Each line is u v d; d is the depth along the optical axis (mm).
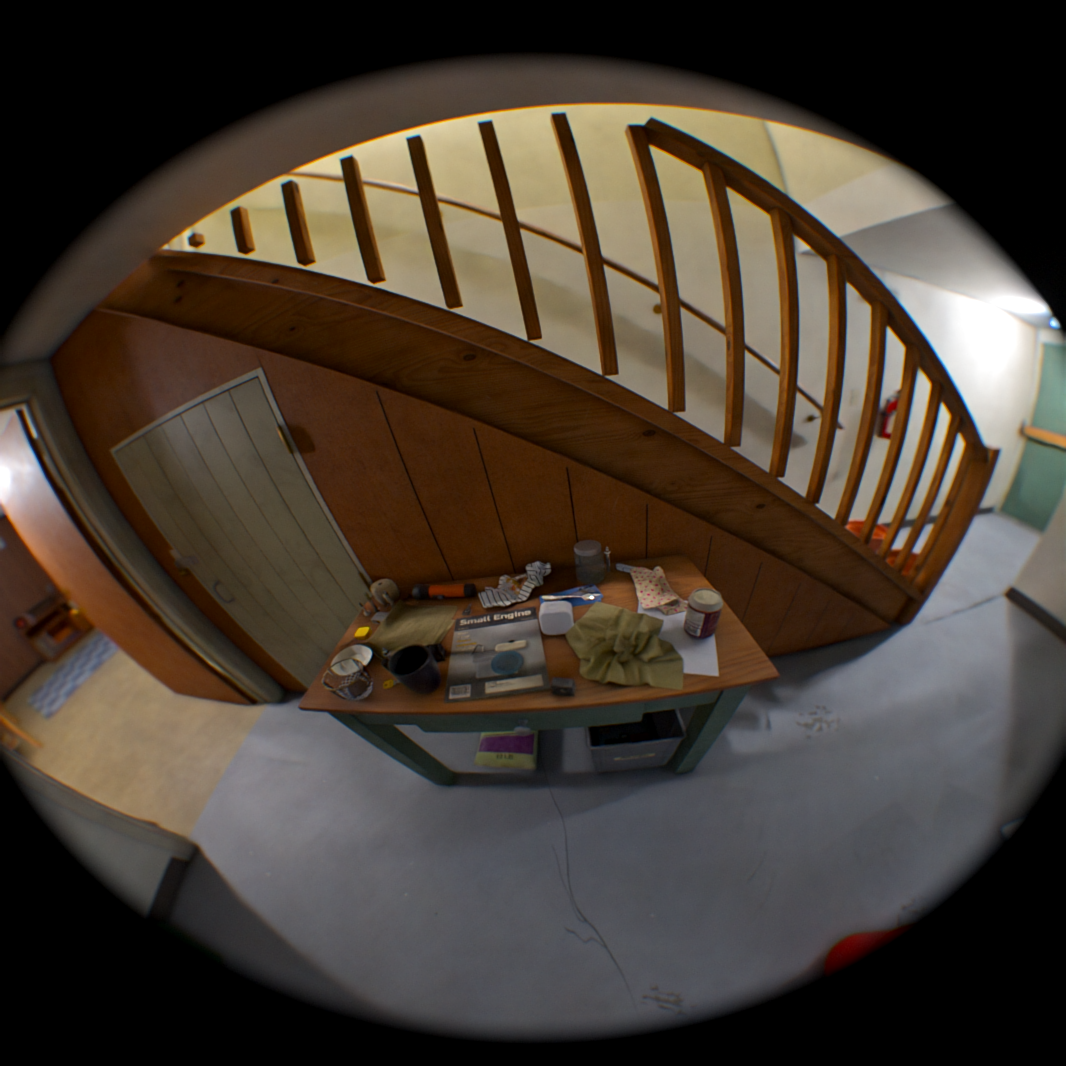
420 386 705
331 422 704
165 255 403
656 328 1318
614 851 729
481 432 729
